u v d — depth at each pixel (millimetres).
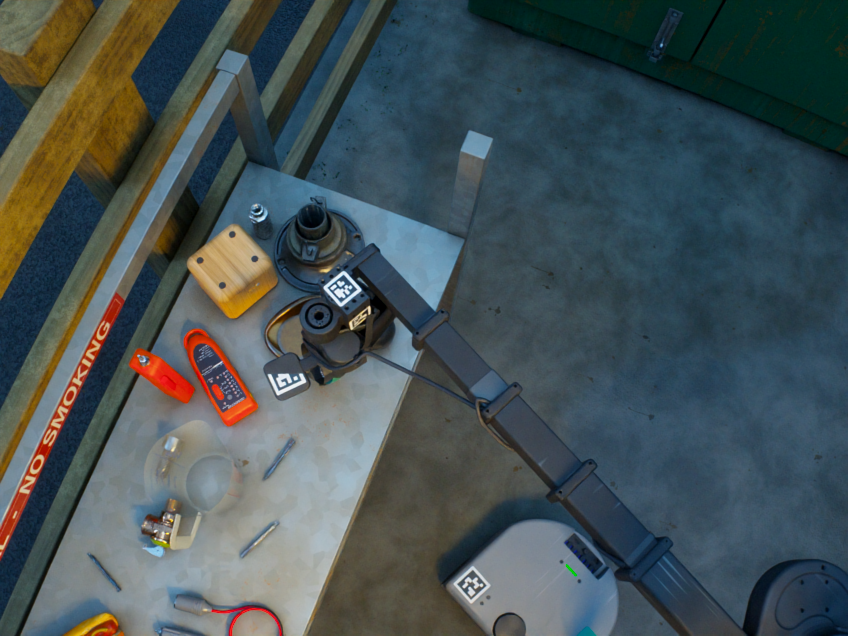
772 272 2076
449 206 2103
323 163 2132
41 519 1828
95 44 847
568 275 2054
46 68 821
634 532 762
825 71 1864
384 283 839
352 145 2151
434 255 1246
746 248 2094
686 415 1951
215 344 1168
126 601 1076
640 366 1986
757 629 738
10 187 791
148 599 1078
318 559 1103
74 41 850
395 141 2158
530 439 790
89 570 1086
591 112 2206
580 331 2009
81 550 1094
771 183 2159
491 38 2273
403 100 2199
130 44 904
